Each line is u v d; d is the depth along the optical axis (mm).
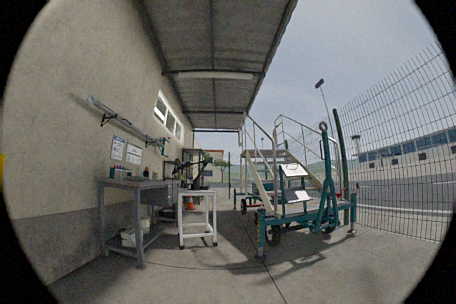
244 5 1369
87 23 598
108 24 848
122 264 819
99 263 697
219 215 3118
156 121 2574
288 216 1233
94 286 434
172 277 837
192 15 1512
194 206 4033
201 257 1246
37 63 309
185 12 1435
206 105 4343
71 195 686
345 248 1026
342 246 1086
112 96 1239
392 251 610
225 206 4189
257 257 1152
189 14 1485
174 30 1740
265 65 2515
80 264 551
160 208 2627
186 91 3530
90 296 337
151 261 1009
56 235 441
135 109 1783
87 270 544
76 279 397
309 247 1281
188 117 5009
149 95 2178
